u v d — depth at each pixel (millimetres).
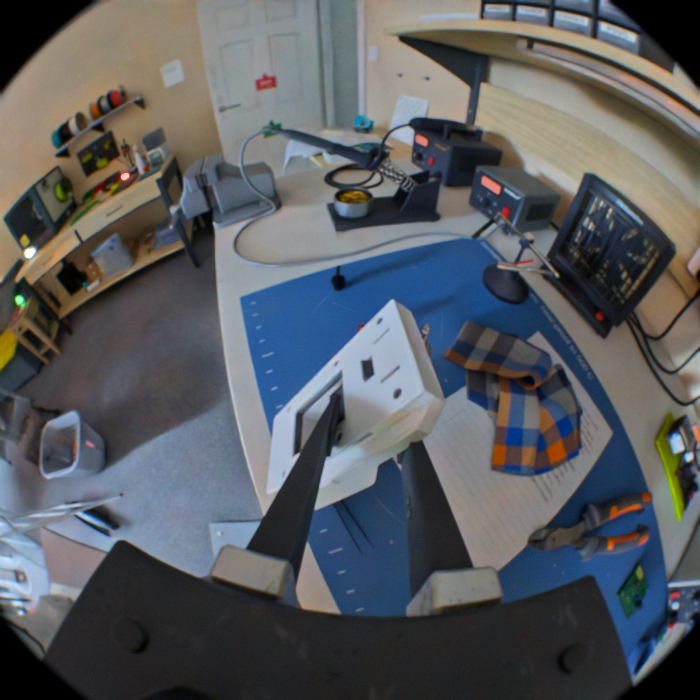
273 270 356
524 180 358
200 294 1596
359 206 370
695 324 196
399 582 169
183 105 1112
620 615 82
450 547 57
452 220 419
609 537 140
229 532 895
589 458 206
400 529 195
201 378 1282
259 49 880
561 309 316
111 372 1305
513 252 378
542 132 349
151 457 1054
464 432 235
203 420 1166
